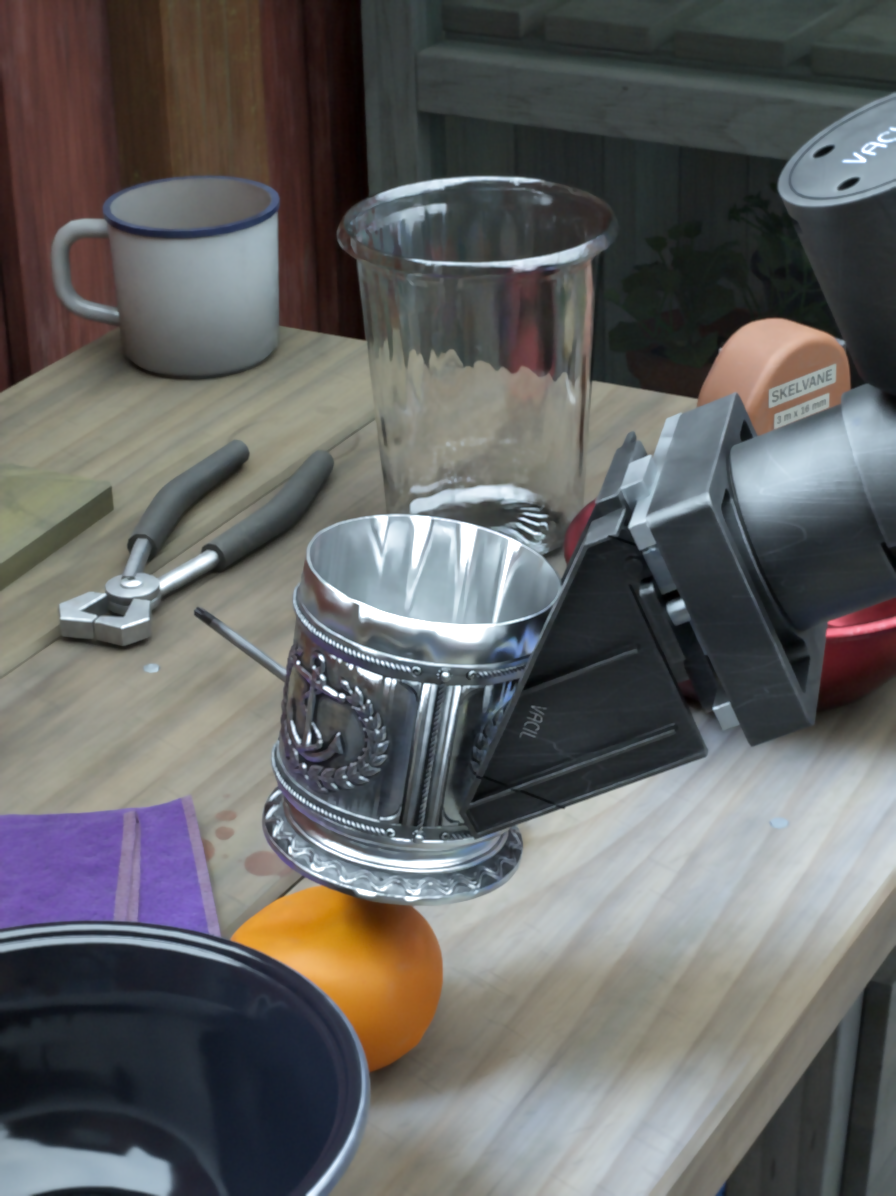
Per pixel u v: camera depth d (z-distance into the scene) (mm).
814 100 1580
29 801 1005
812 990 887
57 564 1186
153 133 1593
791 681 737
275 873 956
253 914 937
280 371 1381
